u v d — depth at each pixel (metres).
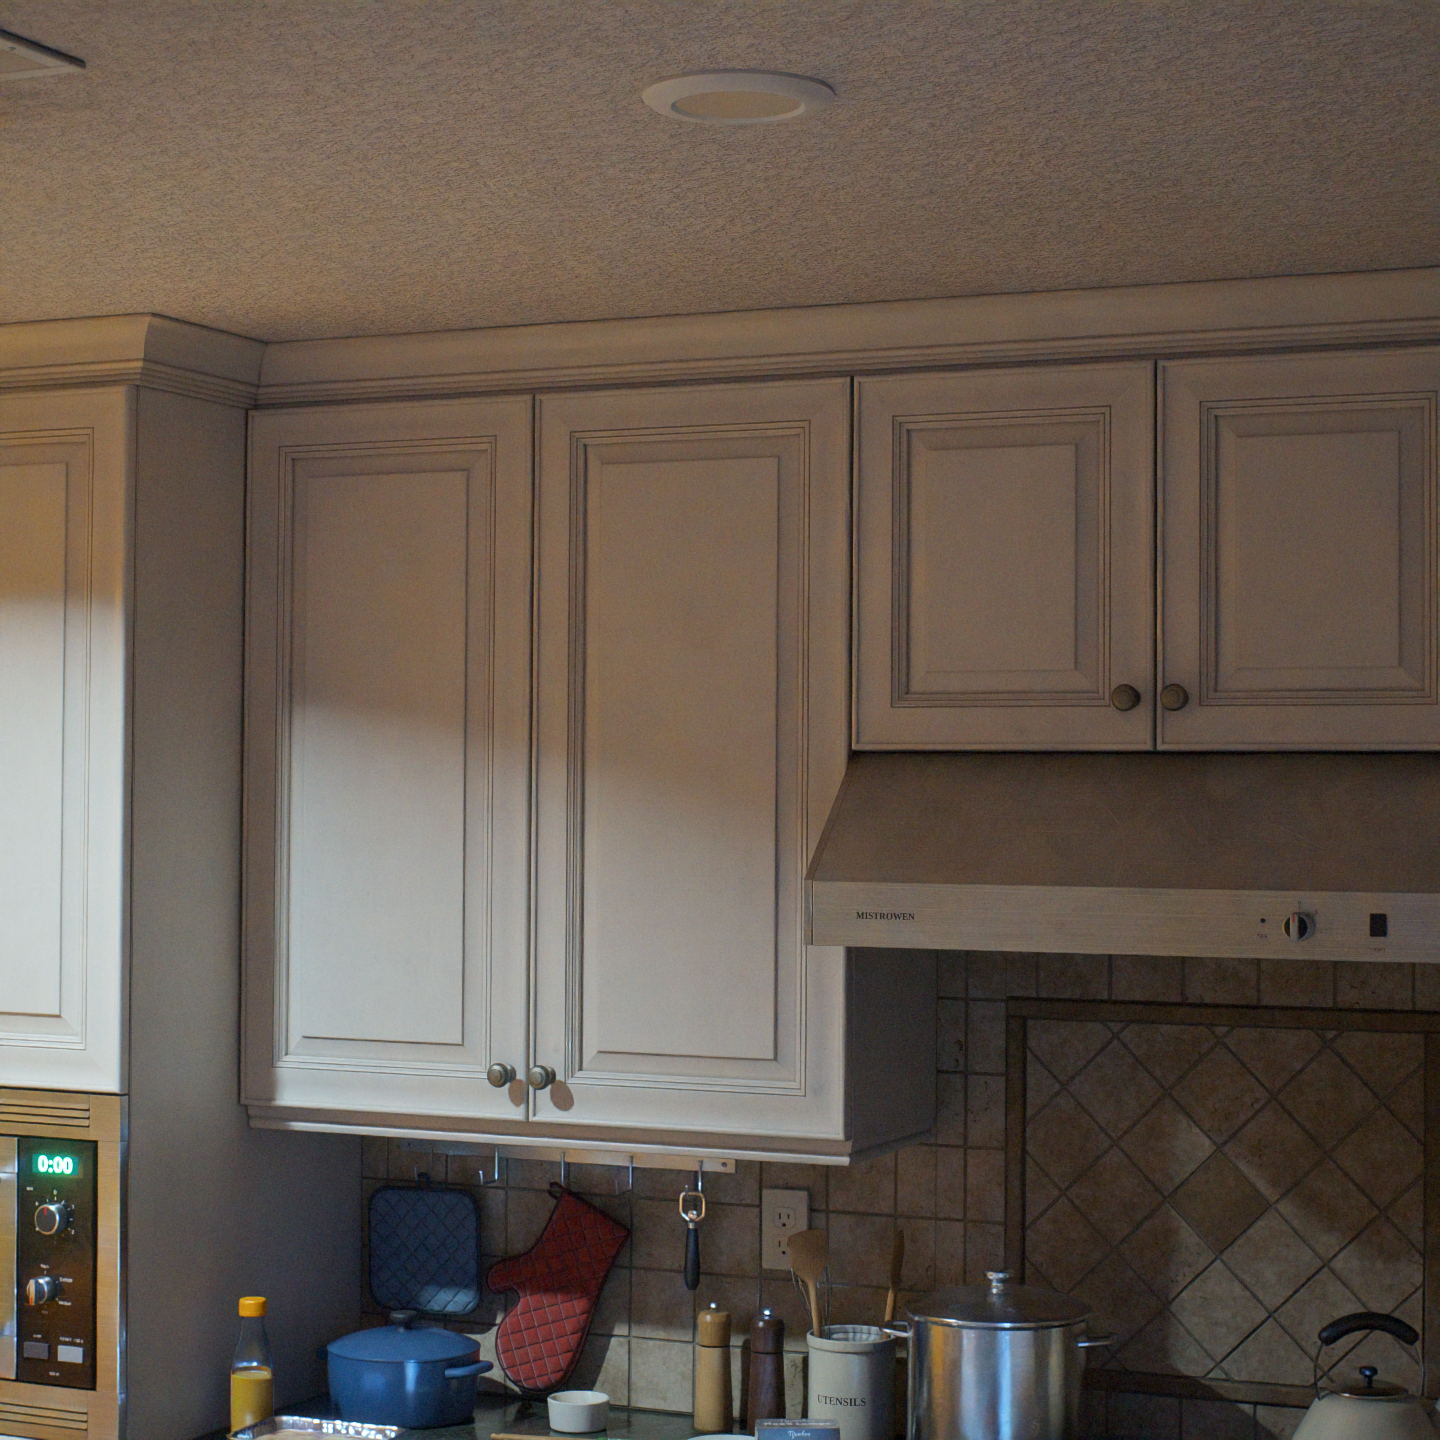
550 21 2.320
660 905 3.789
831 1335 3.954
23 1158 3.851
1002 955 3.950
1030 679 3.598
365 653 3.982
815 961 3.698
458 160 2.840
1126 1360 3.863
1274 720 3.466
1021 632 3.597
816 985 3.697
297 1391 4.182
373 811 3.970
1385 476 3.417
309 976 4.005
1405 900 3.235
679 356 3.794
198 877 3.959
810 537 3.714
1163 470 3.529
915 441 3.671
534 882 3.863
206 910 3.977
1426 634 3.397
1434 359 3.400
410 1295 4.269
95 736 3.824
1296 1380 3.768
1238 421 3.502
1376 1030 3.742
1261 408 3.484
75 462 3.858
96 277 3.503
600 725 3.832
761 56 2.427
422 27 2.340
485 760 3.905
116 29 2.348
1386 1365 3.722
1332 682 3.446
